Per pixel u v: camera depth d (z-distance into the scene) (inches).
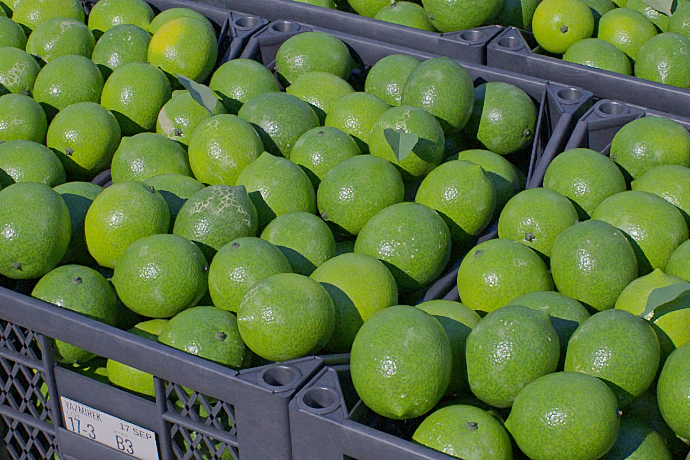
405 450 44.89
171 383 49.96
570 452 45.13
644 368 47.27
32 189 53.61
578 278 51.37
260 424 48.18
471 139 62.16
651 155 57.57
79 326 50.58
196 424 50.07
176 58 64.59
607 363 47.04
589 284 51.27
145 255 52.06
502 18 69.08
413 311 47.01
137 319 56.37
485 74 63.56
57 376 52.92
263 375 47.89
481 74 63.66
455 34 66.36
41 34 66.71
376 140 57.89
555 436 44.99
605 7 67.82
